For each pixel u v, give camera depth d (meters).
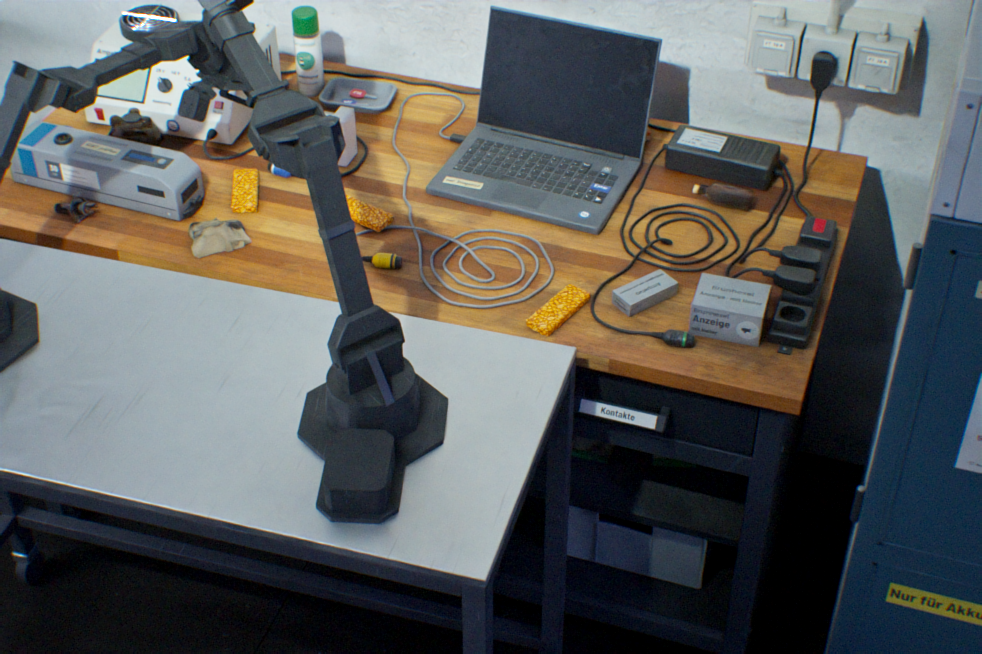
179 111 2.422
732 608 2.504
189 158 2.505
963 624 2.282
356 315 1.933
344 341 1.929
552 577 2.468
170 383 2.114
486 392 2.096
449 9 2.813
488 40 2.637
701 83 2.734
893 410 2.068
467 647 1.923
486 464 1.983
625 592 2.650
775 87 2.684
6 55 3.316
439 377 2.121
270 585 2.724
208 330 2.207
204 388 2.105
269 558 3.009
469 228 2.476
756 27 2.501
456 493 1.941
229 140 2.662
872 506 2.194
